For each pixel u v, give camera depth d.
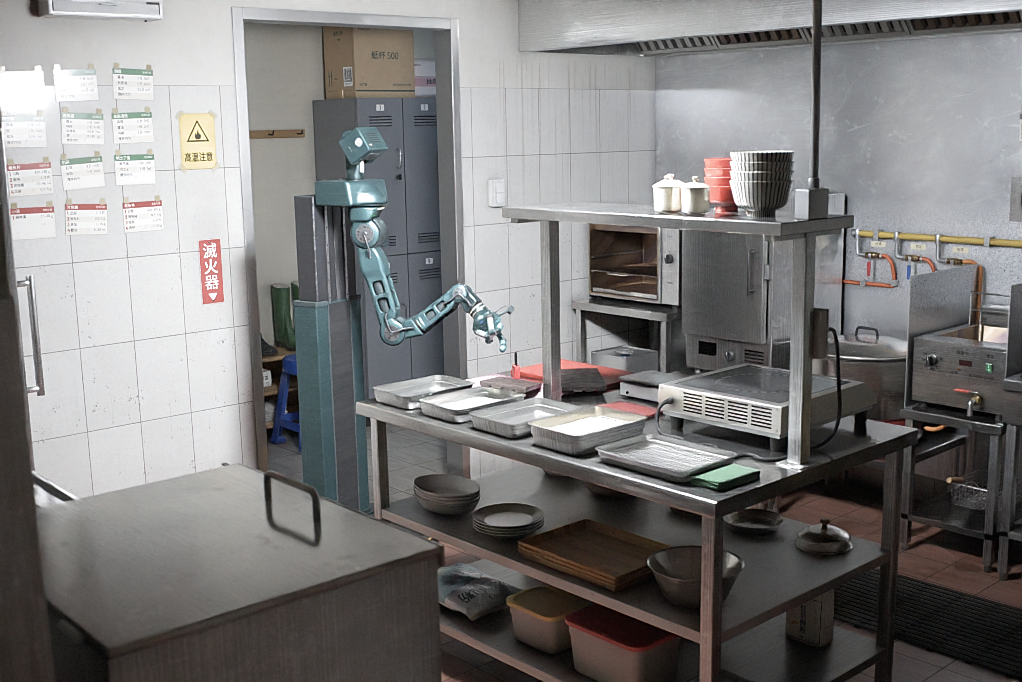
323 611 1.258
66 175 3.914
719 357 5.036
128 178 4.062
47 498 2.674
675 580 2.783
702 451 2.896
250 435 4.521
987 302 4.664
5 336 0.887
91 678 1.138
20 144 3.798
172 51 4.112
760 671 3.120
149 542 1.381
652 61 5.779
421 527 3.482
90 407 4.075
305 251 3.918
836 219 2.753
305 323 3.954
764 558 3.150
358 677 1.301
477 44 5.029
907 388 4.365
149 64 4.061
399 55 6.370
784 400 2.960
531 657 3.235
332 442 4.043
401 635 1.336
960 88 4.623
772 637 3.327
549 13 5.008
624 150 5.724
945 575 4.189
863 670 3.166
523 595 3.362
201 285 4.300
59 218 3.919
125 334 4.129
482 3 5.019
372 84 6.278
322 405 3.983
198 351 4.329
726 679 3.047
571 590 3.014
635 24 4.655
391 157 6.328
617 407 3.424
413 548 1.348
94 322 4.047
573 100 5.451
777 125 5.302
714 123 5.568
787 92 5.237
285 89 6.334
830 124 5.094
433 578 1.358
